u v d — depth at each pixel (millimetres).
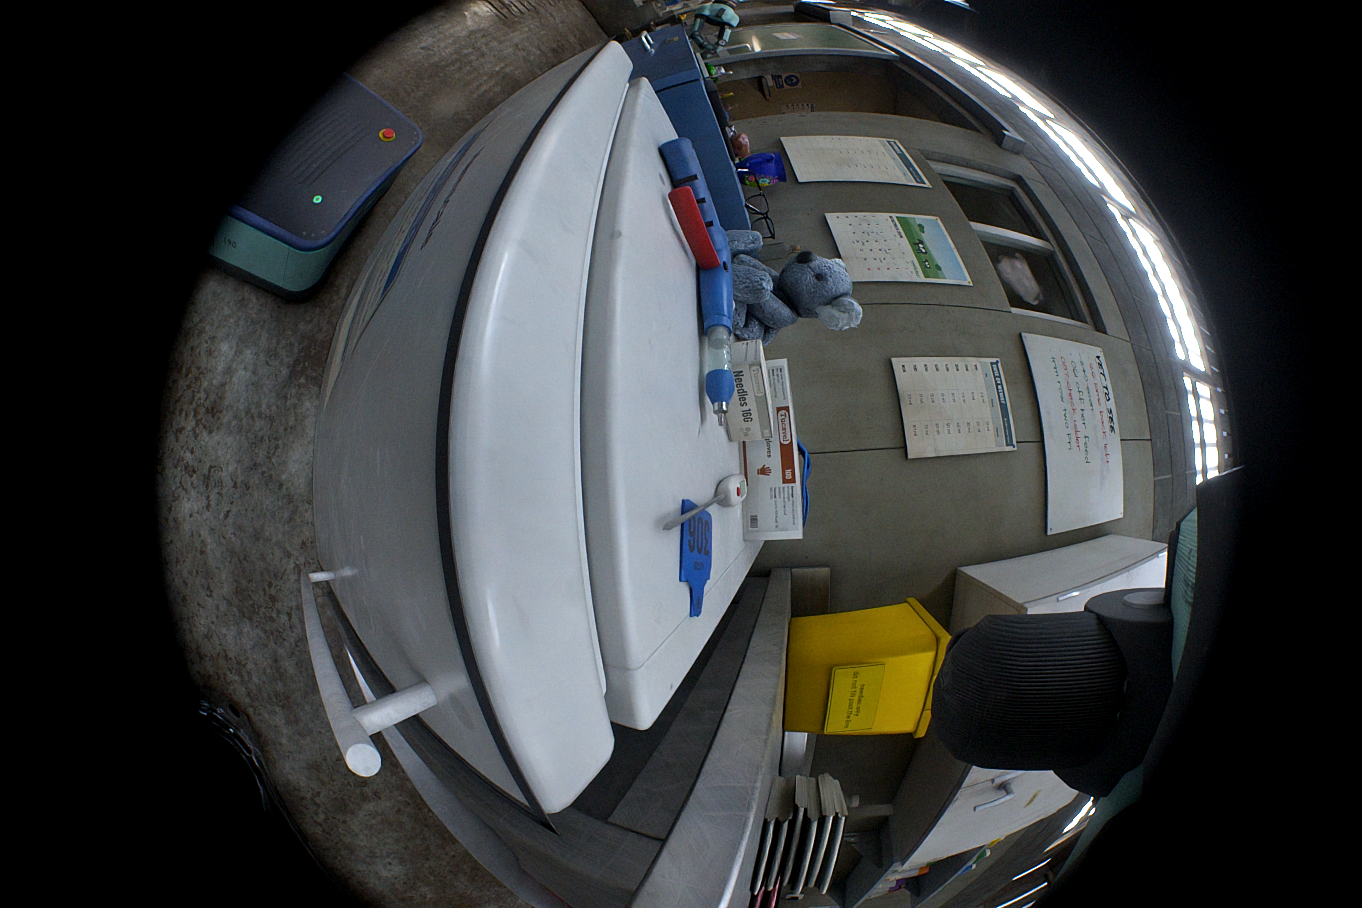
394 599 70
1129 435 255
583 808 128
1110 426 291
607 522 113
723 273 230
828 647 335
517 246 64
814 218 560
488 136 79
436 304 60
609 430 113
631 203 121
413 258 80
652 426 143
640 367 133
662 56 148
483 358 60
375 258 160
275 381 184
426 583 58
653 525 138
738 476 289
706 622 203
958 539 484
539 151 60
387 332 80
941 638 270
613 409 114
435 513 55
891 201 488
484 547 60
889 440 535
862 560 551
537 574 75
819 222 557
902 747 488
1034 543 411
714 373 213
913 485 519
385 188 232
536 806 50
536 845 69
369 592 87
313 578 129
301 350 237
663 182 168
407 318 70
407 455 61
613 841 84
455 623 52
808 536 586
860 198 516
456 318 53
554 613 79
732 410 289
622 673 113
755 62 584
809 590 569
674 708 262
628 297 123
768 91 801
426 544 57
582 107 69
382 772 251
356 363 108
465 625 51
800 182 563
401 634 71
